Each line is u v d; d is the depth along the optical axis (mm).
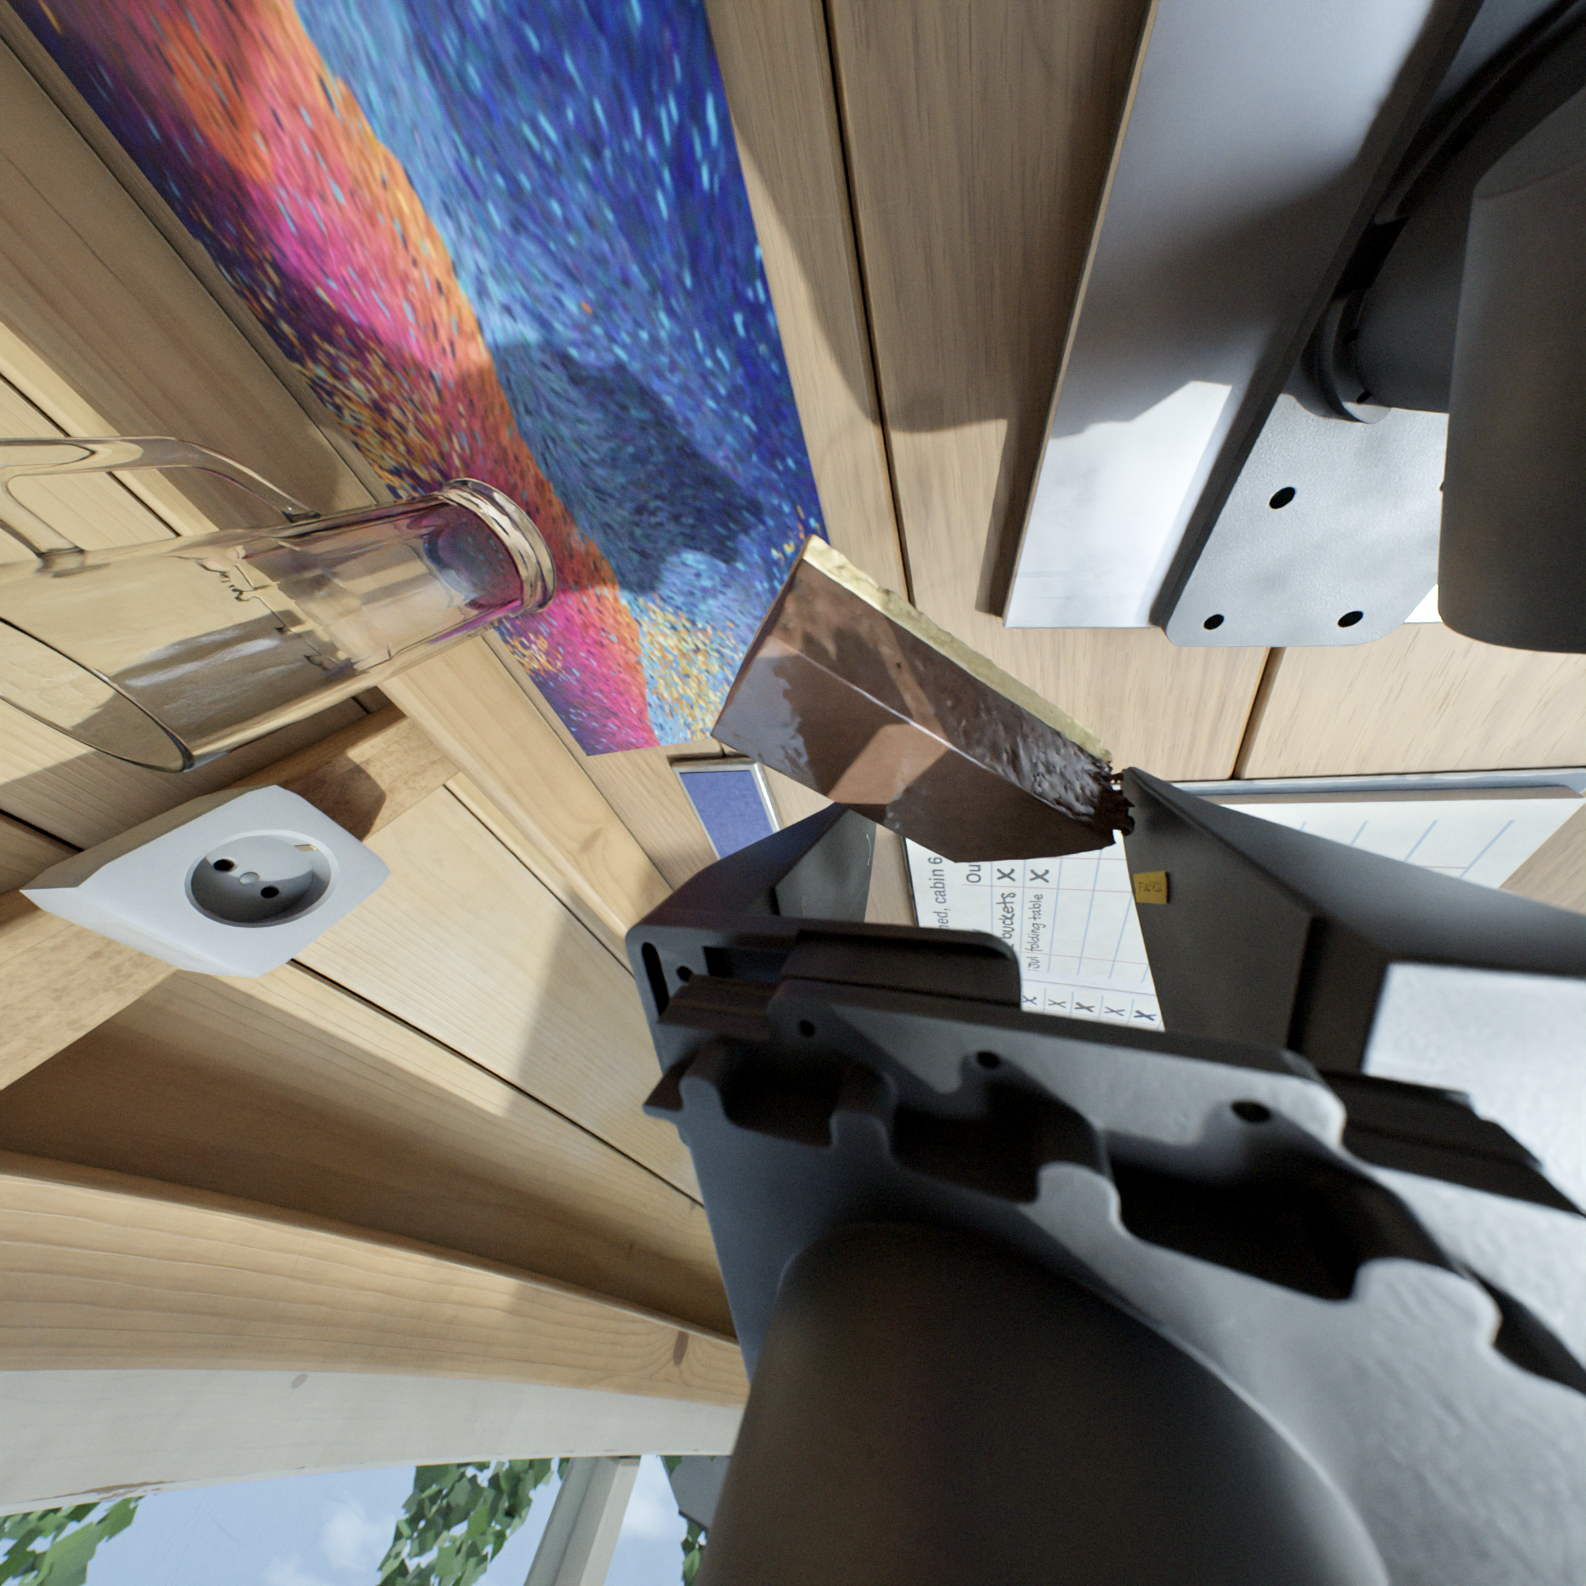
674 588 268
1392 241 137
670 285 191
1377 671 219
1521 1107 52
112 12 194
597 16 161
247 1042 294
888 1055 53
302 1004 314
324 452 265
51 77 212
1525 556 87
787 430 209
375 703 355
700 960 75
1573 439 77
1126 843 117
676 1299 603
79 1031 210
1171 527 190
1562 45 116
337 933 329
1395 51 130
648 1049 577
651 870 458
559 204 186
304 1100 314
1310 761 249
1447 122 128
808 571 90
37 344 206
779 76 160
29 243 203
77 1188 209
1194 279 154
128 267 221
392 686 283
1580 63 108
